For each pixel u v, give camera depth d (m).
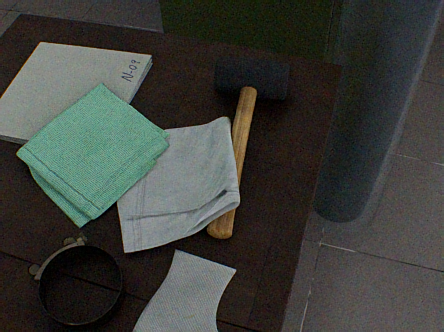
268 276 0.586
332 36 1.914
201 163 0.678
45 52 0.833
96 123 0.709
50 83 0.784
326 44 1.714
